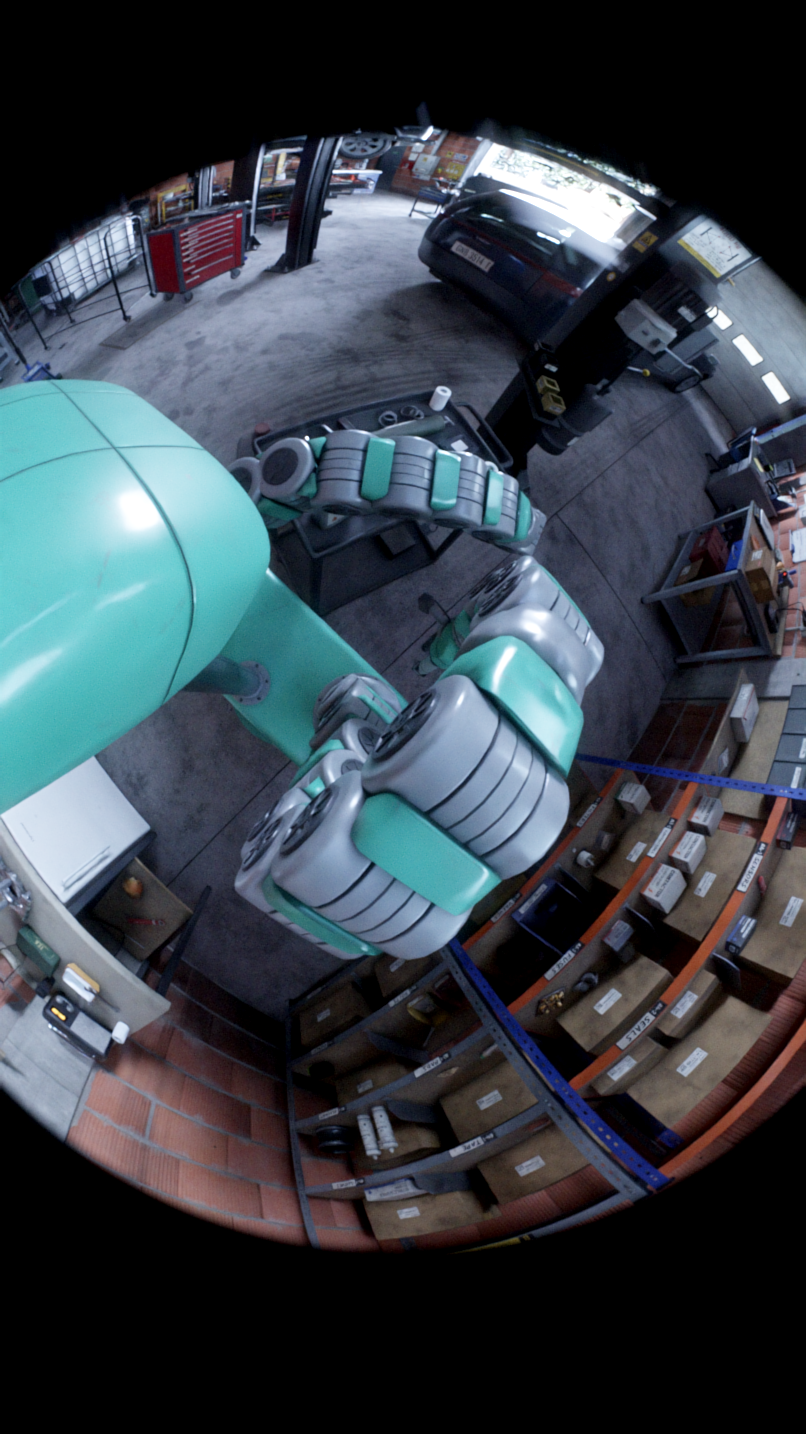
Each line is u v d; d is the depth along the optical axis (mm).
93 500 51
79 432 52
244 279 1423
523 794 168
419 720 172
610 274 416
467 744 161
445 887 163
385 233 1761
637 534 2108
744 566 1247
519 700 183
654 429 2339
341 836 162
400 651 1683
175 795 1425
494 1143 350
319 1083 1100
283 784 1548
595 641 256
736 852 788
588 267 784
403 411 857
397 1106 641
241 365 1485
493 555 1809
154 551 64
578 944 845
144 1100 363
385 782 164
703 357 1625
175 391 1387
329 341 1617
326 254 1594
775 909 492
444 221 892
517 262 980
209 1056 849
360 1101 665
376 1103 656
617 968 830
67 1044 327
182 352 1369
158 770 1409
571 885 1268
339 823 164
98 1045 394
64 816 843
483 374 1867
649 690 2069
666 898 791
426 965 1273
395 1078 903
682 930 761
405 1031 1092
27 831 616
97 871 825
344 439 386
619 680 1996
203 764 1465
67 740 57
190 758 1450
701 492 2465
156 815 1394
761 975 420
